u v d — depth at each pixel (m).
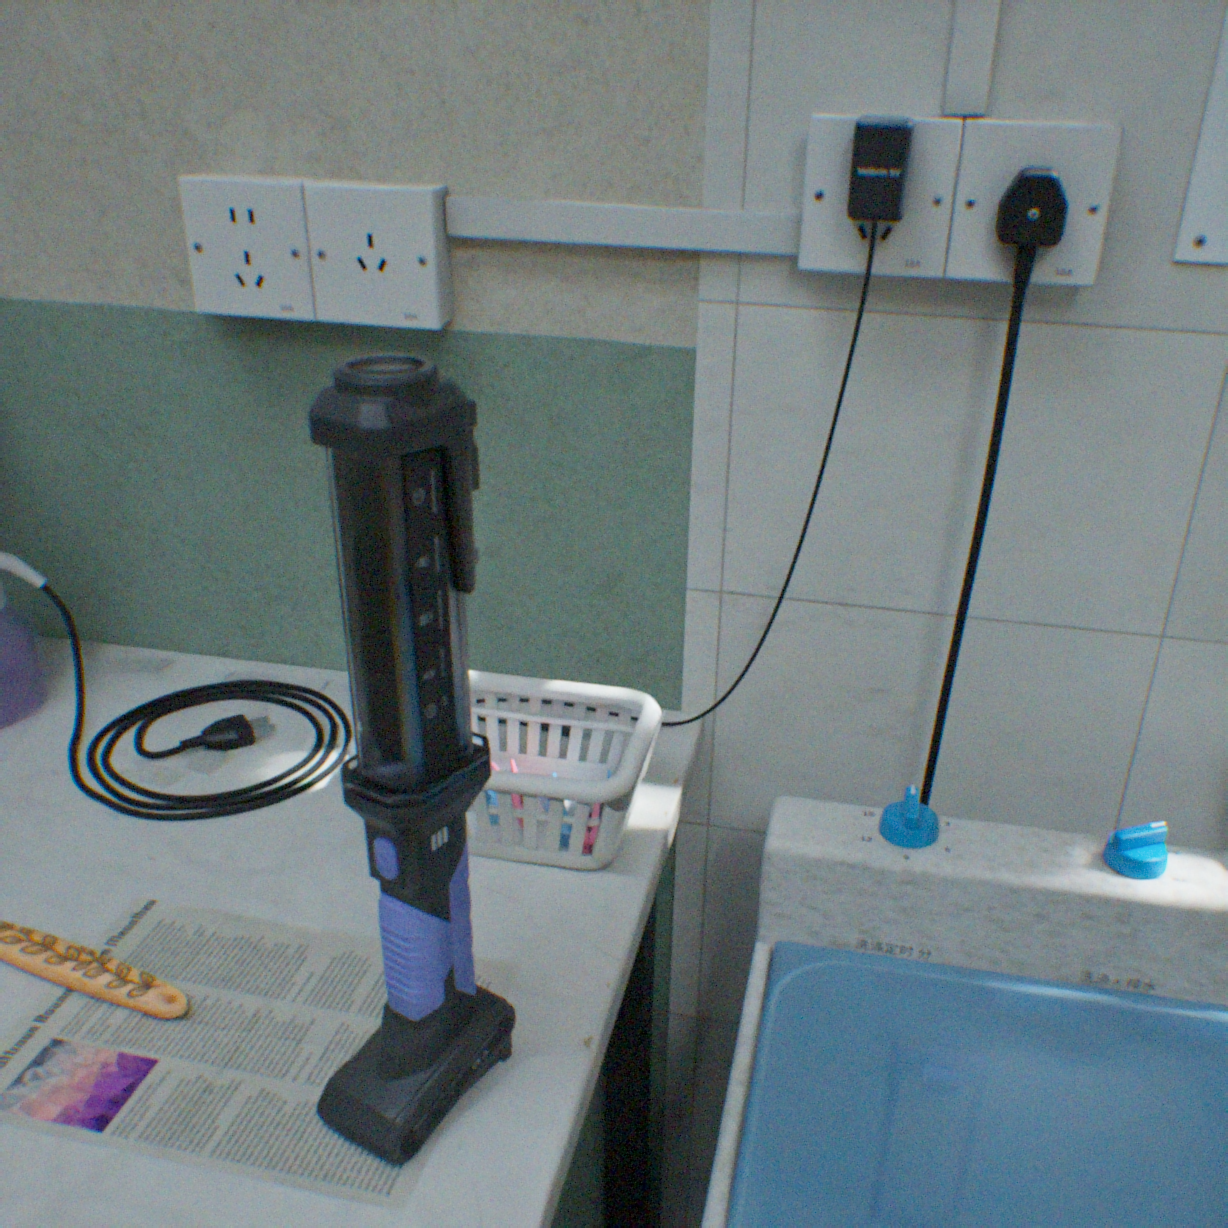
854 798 0.958
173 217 0.855
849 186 0.705
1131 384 0.779
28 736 0.900
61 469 0.966
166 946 0.705
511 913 0.737
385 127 0.800
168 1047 0.637
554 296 0.829
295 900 0.743
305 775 0.855
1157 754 0.892
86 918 0.725
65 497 0.977
